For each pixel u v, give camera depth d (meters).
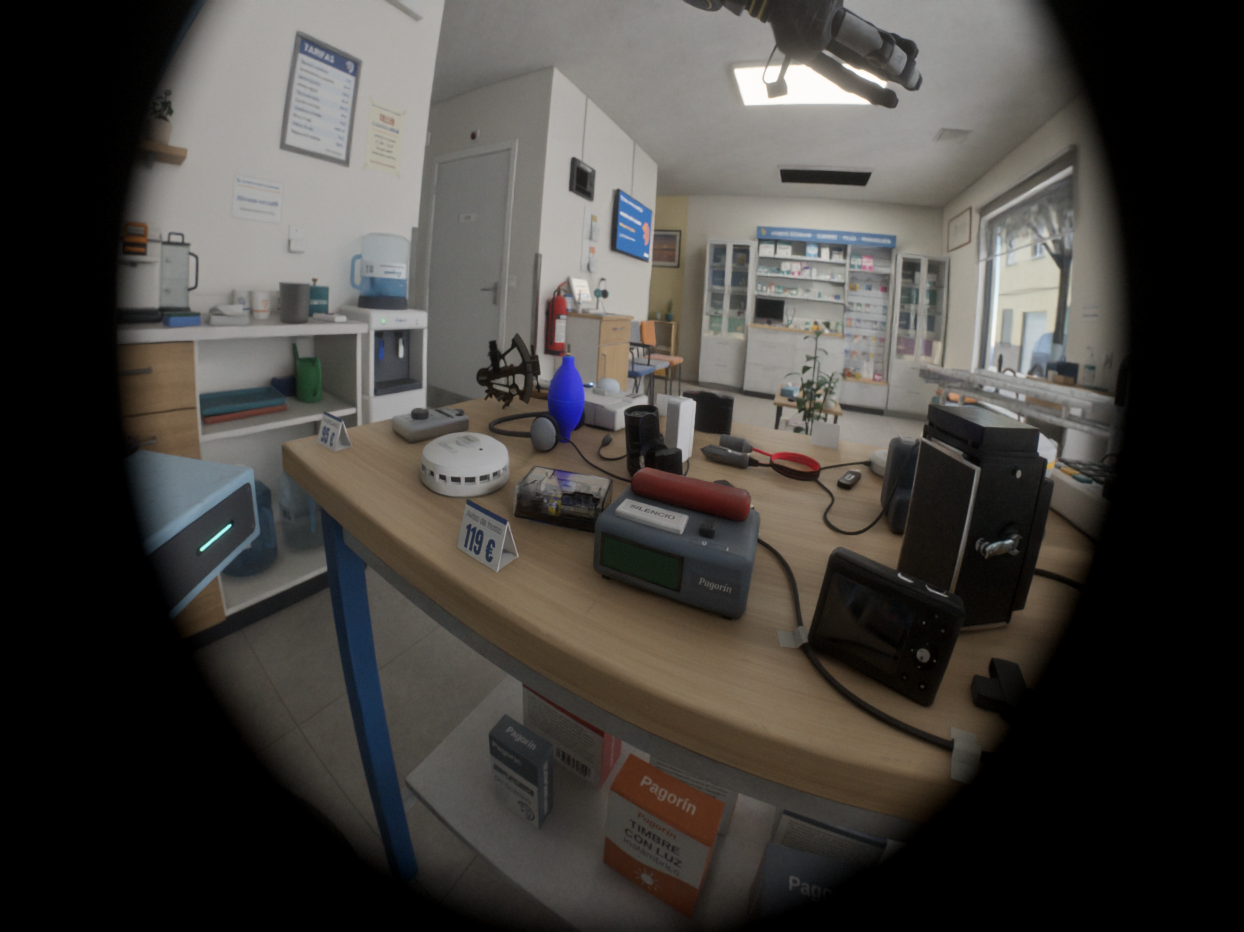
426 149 3.714
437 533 0.341
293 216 1.426
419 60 1.897
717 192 6.172
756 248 5.837
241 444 1.261
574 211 3.495
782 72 0.449
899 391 4.849
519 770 0.545
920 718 0.173
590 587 0.301
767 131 3.761
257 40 1.157
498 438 0.605
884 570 0.214
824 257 5.469
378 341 1.655
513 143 3.173
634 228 4.493
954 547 0.236
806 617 0.271
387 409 1.601
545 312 3.239
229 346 1.209
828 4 0.371
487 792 0.588
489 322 3.342
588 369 3.248
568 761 0.658
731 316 5.911
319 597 1.220
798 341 5.362
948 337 4.471
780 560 0.343
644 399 0.780
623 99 3.495
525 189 3.138
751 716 0.191
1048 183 2.319
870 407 5.017
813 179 4.777
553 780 0.633
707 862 0.420
